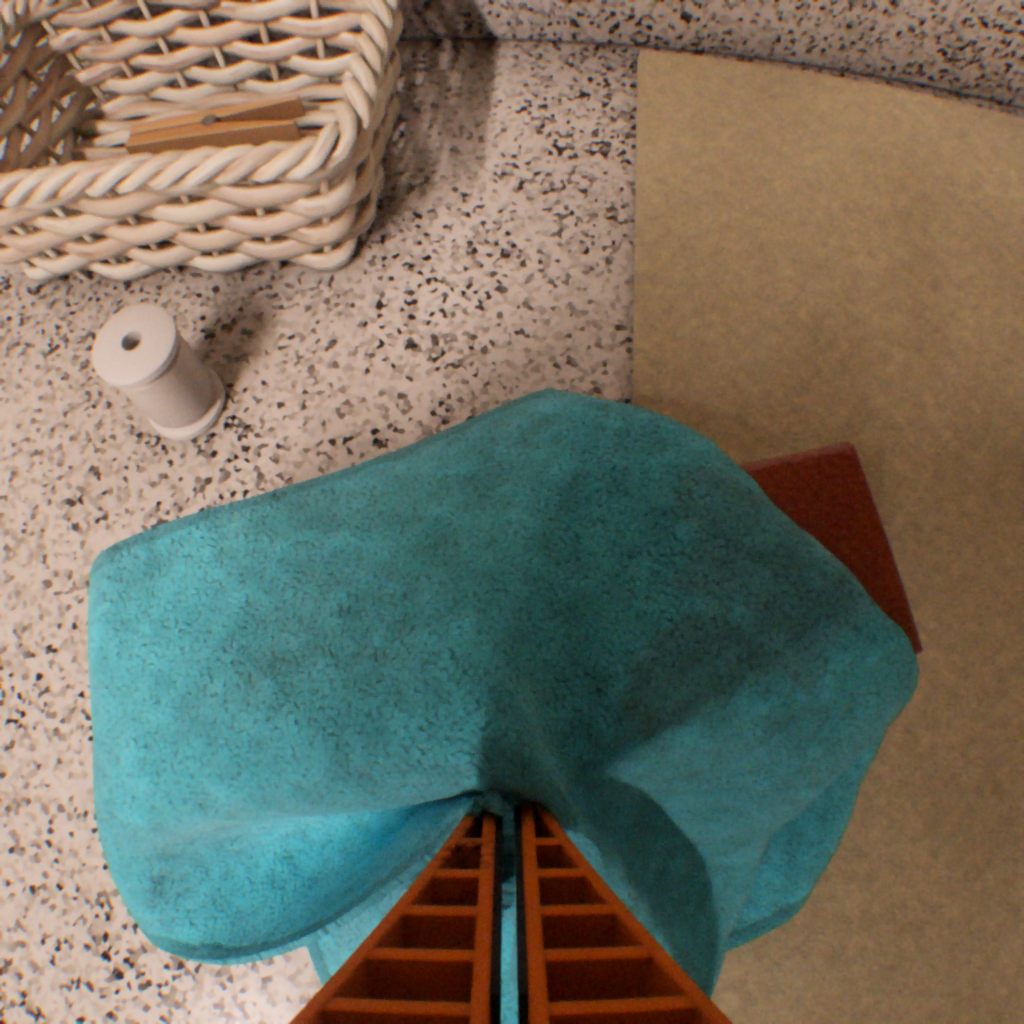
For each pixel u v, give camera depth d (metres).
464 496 0.149
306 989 0.192
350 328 0.258
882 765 0.201
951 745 0.202
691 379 0.242
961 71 0.275
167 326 0.211
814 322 0.247
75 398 0.255
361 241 0.269
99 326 0.265
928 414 0.234
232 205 0.222
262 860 0.168
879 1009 0.179
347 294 0.262
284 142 0.197
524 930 0.087
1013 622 0.212
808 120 0.278
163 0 0.250
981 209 0.262
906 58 0.276
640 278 0.255
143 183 0.201
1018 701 0.204
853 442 0.232
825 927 0.188
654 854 0.161
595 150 0.279
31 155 0.263
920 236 0.258
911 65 0.279
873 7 0.256
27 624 0.229
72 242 0.242
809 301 0.249
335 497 0.160
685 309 0.251
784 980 0.184
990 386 0.237
